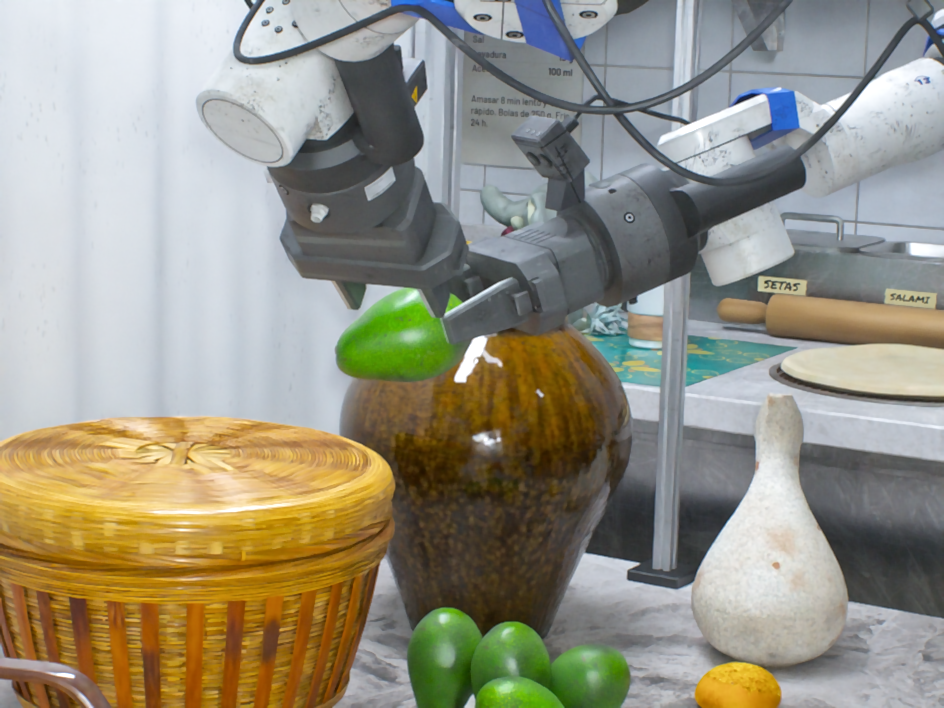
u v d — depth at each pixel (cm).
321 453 171.5
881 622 210.7
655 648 200.3
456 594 195.4
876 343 270.5
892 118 160.2
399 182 130.9
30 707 164.2
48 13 184.7
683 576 221.2
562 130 148.7
